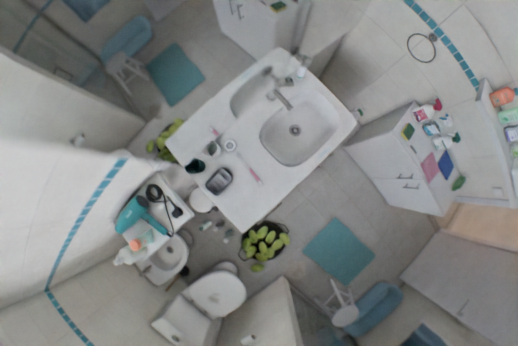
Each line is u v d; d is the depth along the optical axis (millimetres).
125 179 578
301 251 1702
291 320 1004
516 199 393
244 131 923
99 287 819
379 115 1438
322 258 1683
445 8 407
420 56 735
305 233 1715
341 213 1728
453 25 434
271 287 1597
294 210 1731
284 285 1486
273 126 1047
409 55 796
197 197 1454
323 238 1702
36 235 276
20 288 210
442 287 1048
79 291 650
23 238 220
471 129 688
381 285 1569
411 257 1682
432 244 1603
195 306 1273
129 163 530
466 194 962
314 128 1053
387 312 1447
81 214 459
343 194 1742
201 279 1256
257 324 1174
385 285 1524
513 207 402
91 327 521
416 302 1278
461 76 575
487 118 436
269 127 1038
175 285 1508
